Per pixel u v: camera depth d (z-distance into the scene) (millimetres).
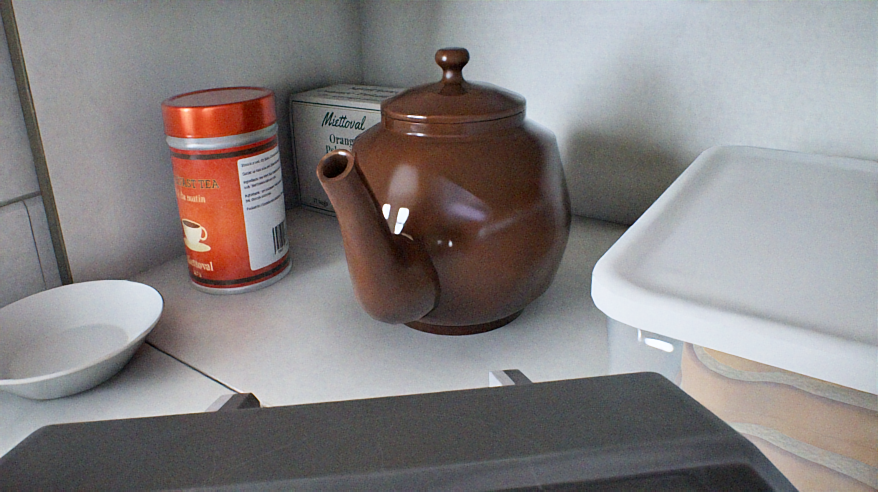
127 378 340
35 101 386
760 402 241
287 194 578
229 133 394
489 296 338
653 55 465
